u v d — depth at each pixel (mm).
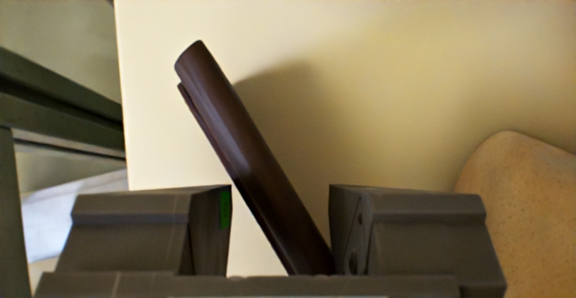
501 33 265
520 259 179
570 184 188
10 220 282
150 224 106
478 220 108
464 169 237
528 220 181
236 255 260
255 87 264
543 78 263
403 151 262
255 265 259
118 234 104
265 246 260
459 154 261
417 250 102
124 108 265
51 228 1010
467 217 107
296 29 266
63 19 1187
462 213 107
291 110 264
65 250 101
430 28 265
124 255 100
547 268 178
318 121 263
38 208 1013
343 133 263
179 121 264
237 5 267
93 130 418
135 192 117
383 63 264
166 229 105
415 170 261
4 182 281
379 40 265
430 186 261
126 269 98
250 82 265
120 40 267
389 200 109
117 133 476
